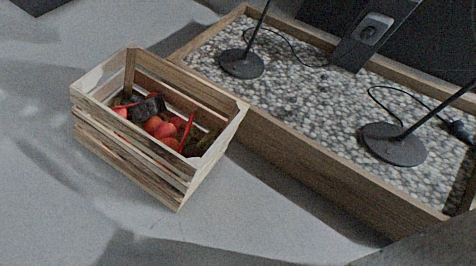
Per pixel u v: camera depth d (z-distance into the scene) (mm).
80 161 1121
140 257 933
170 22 1629
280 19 1383
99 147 1089
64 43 1503
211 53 1290
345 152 1018
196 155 981
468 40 1303
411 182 959
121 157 1063
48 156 1129
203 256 939
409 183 957
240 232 985
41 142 1163
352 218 1024
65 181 1072
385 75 1229
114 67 1100
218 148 971
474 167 999
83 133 1109
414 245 681
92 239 960
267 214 1023
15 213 1001
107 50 1482
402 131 1054
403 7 1042
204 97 1034
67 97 1299
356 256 953
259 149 1138
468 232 580
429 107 1143
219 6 1731
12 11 1645
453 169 991
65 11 1659
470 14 1261
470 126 1095
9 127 1200
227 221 1005
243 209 1031
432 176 974
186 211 1022
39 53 1455
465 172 986
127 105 1098
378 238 988
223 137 875
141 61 1124
